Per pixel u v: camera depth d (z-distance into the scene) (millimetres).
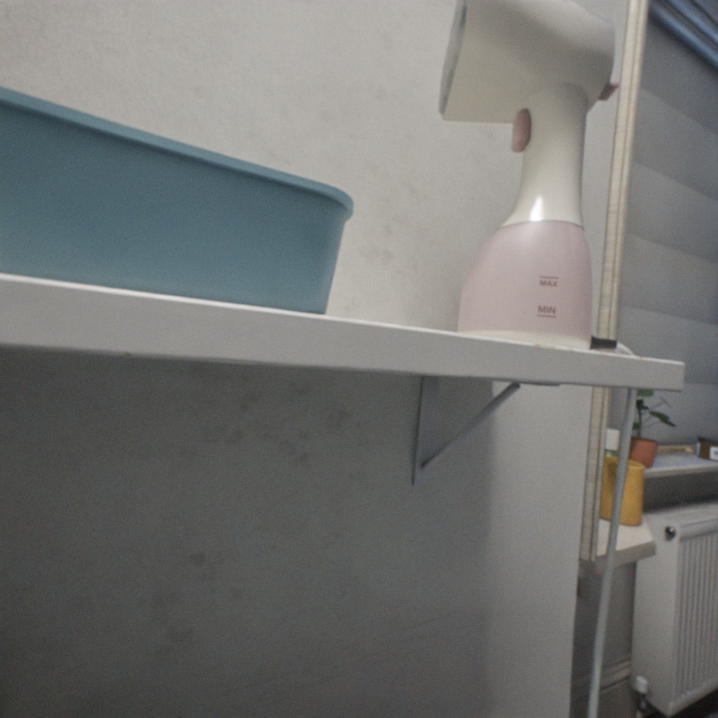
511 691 465
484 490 434
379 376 370
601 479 516
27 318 106
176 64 285
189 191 142
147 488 287
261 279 158
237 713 323
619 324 1225
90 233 132
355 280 355
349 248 351
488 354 180
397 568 387
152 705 295
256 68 310
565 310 248
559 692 504
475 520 430
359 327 151
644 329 1287
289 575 338
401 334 159
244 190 150
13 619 257
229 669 318
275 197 155
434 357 167
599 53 261
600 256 510
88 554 273
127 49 272
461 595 426
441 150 392
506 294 255
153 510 289
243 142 308
